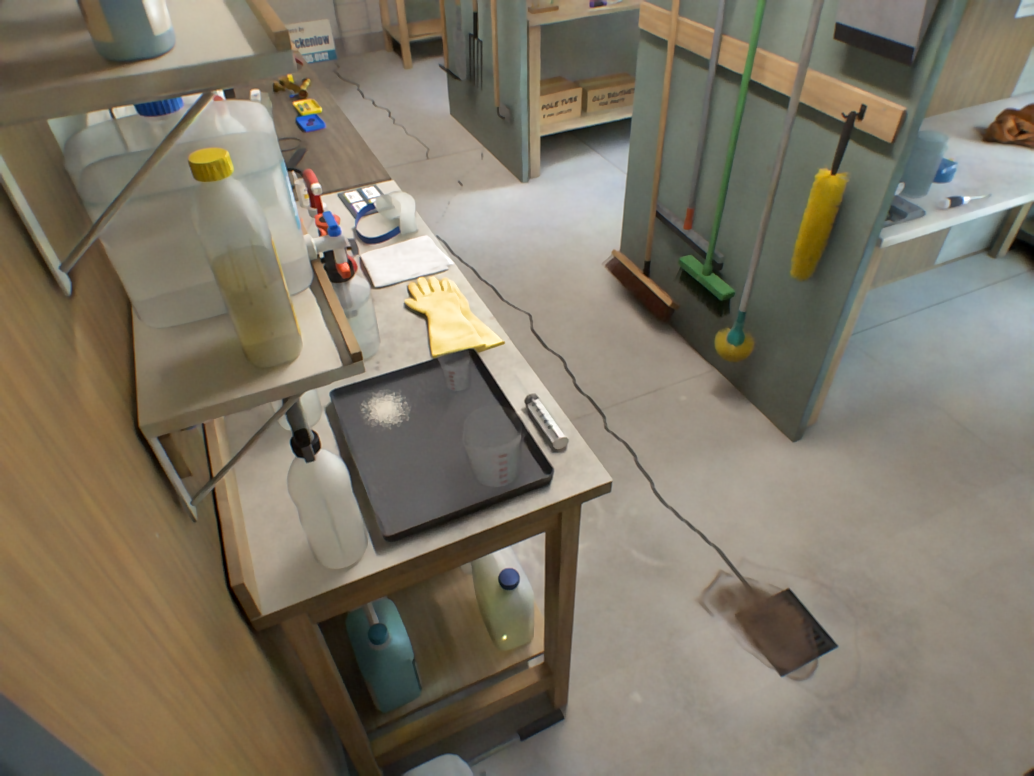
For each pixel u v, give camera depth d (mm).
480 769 1639
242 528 1054
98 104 512
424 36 5462
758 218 2209
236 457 792
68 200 737
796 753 1646
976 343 2766
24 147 635
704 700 1745
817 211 1869
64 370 547
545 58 4126
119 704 442
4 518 370
